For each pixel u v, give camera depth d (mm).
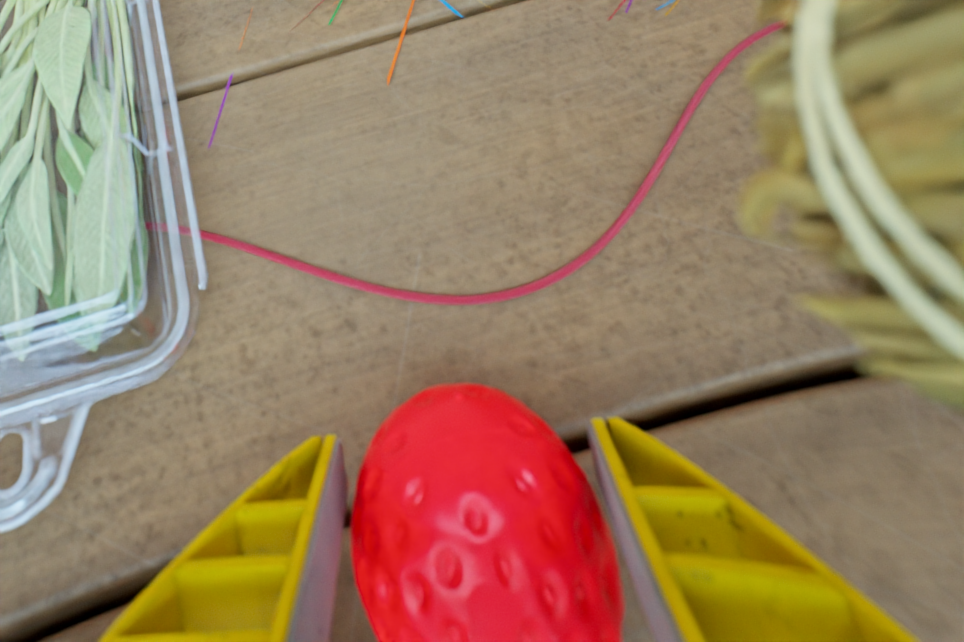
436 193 236
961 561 171
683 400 191
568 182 232
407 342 208
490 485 137
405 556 138
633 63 257
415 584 138
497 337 206
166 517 190
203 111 270
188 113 271
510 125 248
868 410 185
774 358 193
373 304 217
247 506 146
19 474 202
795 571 117
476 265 219
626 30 266
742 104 240
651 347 199
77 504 195
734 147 231
